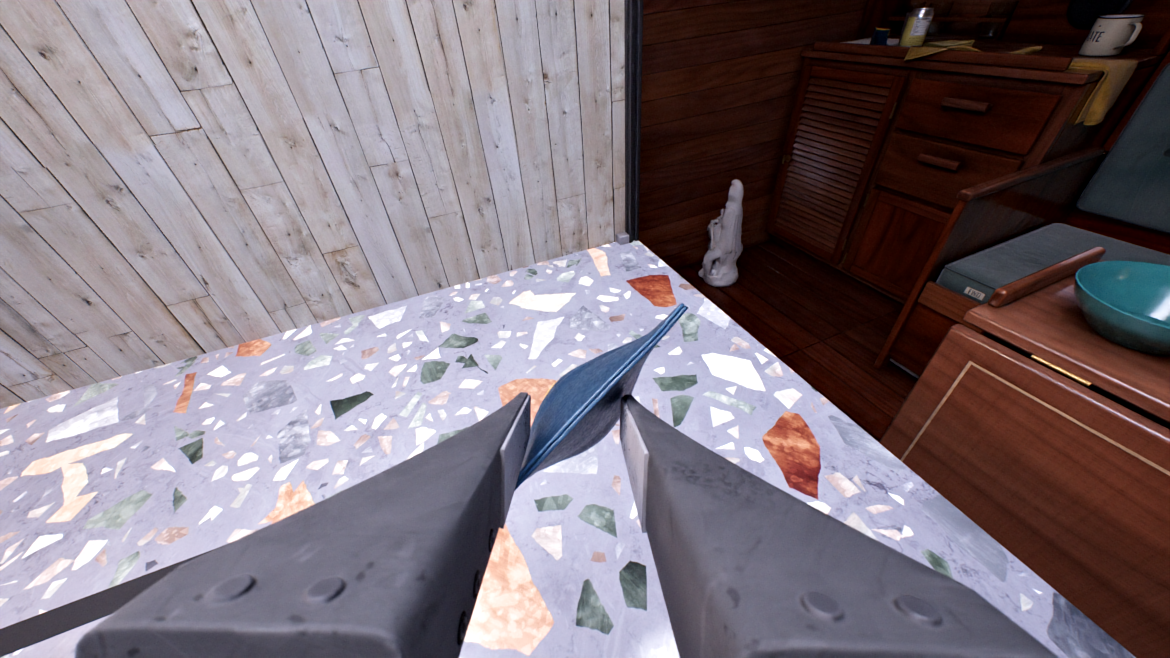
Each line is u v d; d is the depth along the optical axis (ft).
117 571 1.327
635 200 2.515
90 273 1.795
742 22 5.170
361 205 2.029
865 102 5.194
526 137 2.135
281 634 0.165
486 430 0.405
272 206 1.898
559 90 2.069
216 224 1.859
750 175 6.560
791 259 7.041
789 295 6.295
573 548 1.261
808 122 5.944
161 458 1.655
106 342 1.961
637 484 0.401
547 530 1.308
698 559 0.222
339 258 2.129
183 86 1.581
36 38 1.398
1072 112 3.742
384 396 1.811
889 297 5.881
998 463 2.159
